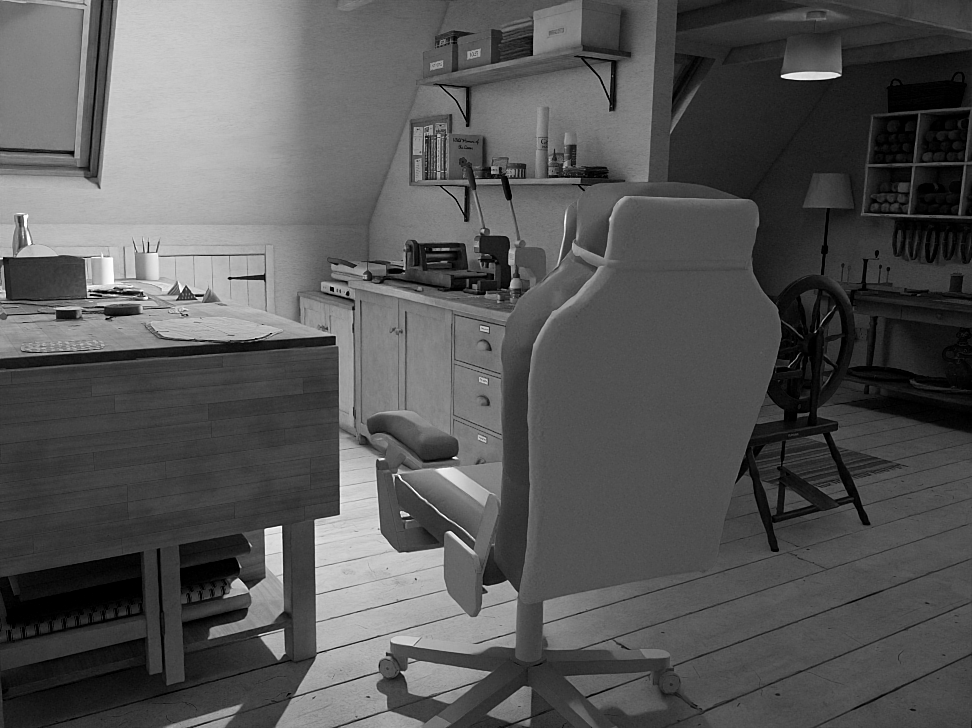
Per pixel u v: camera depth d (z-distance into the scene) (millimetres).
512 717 2216
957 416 5577
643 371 1623
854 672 2467
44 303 2752
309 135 4789
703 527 1842
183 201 4785
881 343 6154
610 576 1780
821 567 3182
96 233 4676
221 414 2113
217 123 4495
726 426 1764
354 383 4640
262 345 2163
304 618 2442
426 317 3889
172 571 2172
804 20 4743
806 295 6641
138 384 1998
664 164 3434
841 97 6262
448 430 3788
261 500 2204
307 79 4512
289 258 5268
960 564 3238
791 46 4539
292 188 5027
